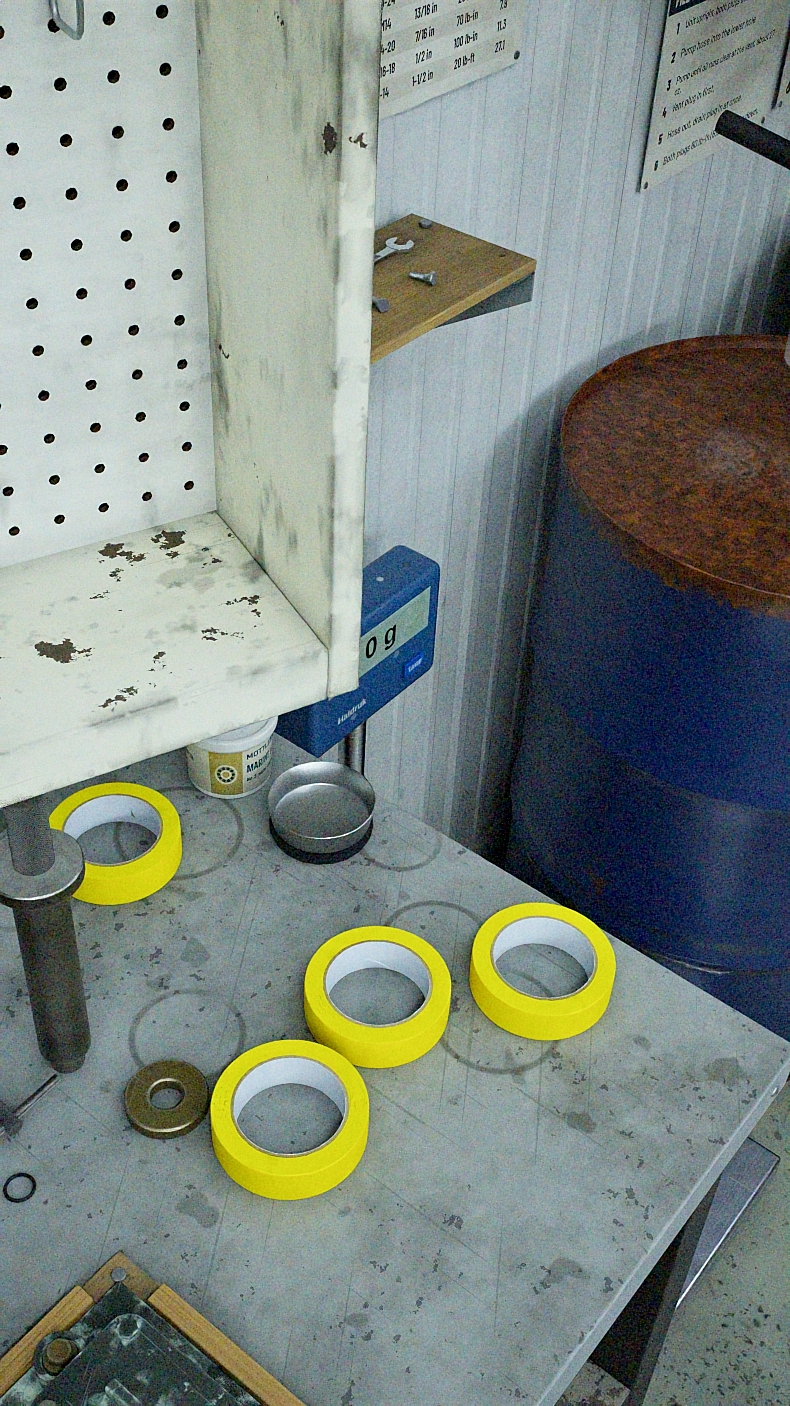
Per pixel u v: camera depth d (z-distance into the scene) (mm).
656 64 1773
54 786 740
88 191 714
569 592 1805
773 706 1671
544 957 1174
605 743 1825
